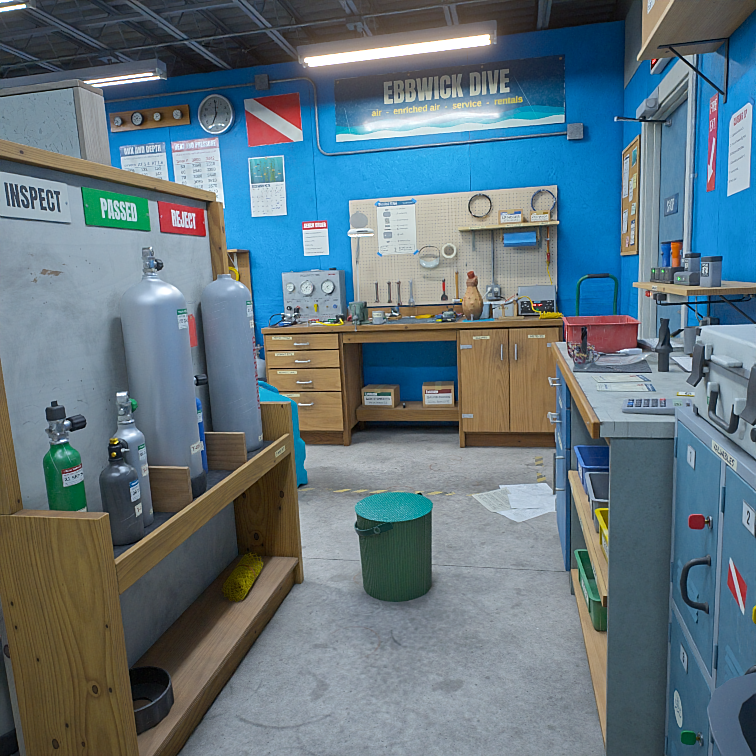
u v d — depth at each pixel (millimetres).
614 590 1391
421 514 2356
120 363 1826
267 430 2460
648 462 1328
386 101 4637
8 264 1425
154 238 2008
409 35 3679
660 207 3604
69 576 1353
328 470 4018
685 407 1270
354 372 4789
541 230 4540
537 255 4580
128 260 1870
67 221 1610
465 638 2120
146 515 1634
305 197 4893
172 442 1784
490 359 4212
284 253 5008
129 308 1718
